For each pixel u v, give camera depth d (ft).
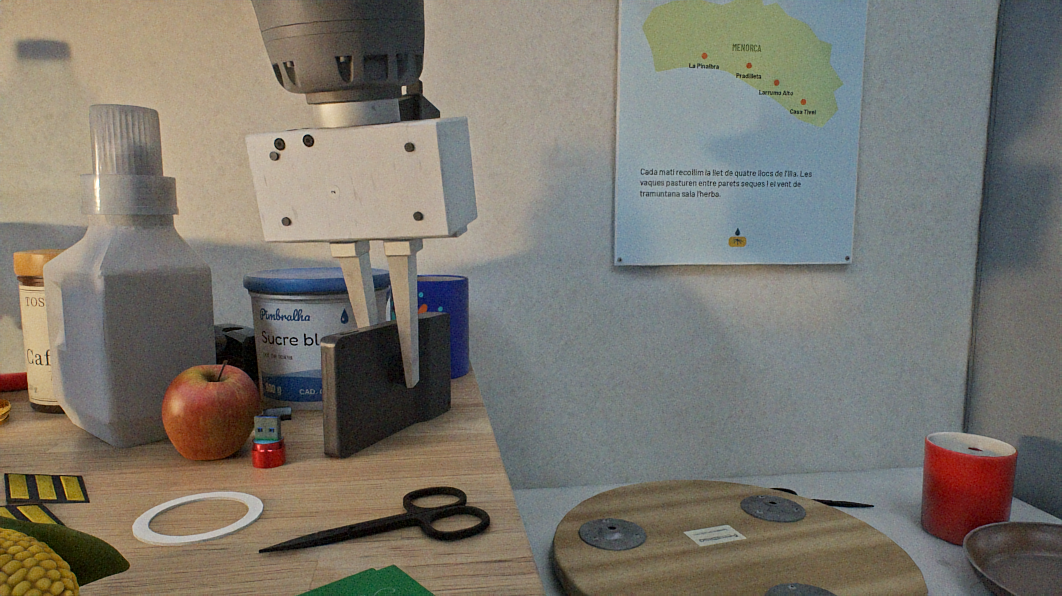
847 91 2.691
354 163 1.453
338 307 1.889
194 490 1.360
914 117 2.788
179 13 2.330
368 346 1.597
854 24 2.661
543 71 2.539
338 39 1.329
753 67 2.621
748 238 2.704
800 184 2.709
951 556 2.182
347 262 1.612
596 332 2.696
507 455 2.703
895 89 2.760
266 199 1.523
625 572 1.908
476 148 2.537
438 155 1.409
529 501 2.585
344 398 1.527
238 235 2.447
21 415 1.861
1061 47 2.504
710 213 2.667
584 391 2.719
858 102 2.704
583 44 2.549
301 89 1.407
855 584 1.852
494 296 2.616
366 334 1.588
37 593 0.750
